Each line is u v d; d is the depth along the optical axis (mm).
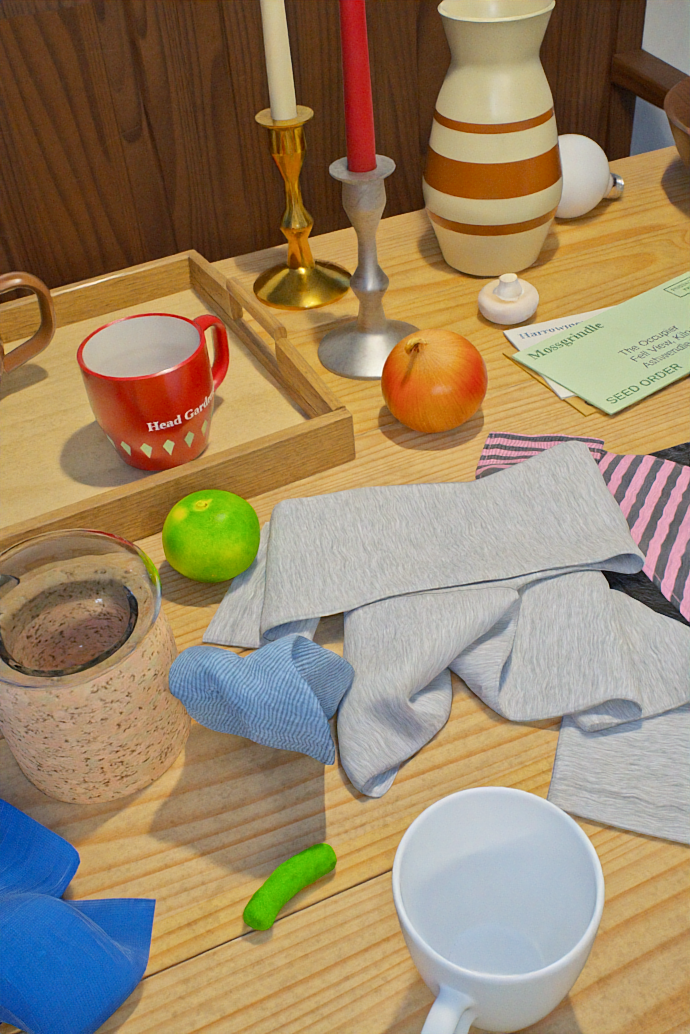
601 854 499
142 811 536
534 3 860
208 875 505
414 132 1529
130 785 539
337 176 757
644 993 447
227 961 471
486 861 452
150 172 1412
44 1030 430
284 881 484
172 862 512
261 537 691
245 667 479
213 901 494
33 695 491
